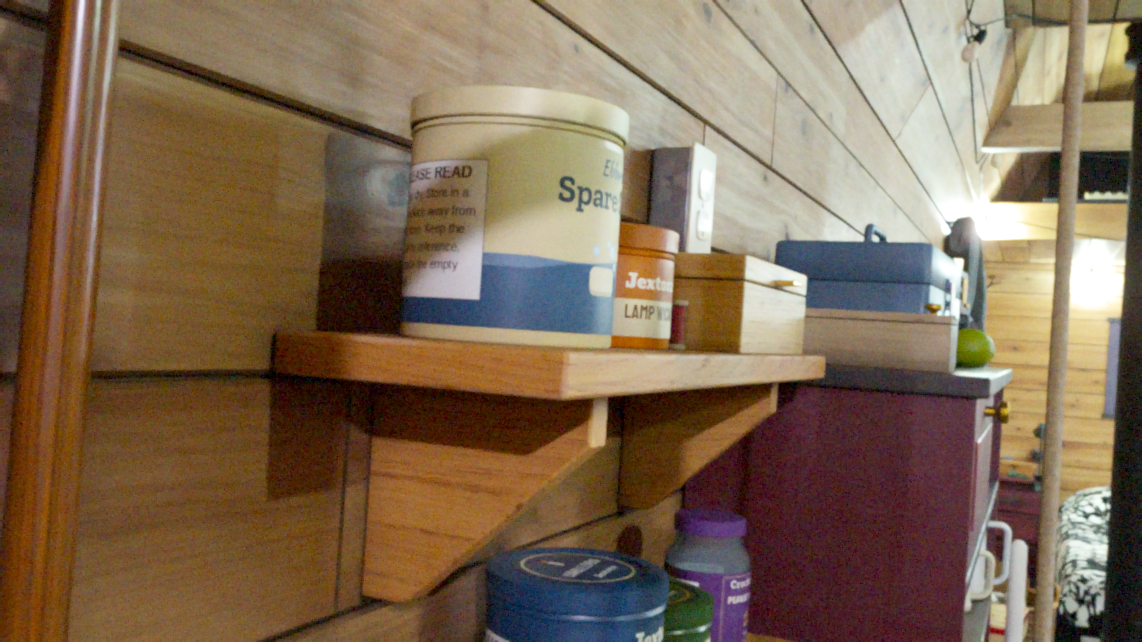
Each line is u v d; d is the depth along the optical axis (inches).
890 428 40.72
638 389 20.58
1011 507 214.26
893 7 75.41
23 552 14.05
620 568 26.29
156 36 17.18
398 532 22.88
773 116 55.58
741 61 49.27
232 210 19.02
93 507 16.49
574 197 20.07
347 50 21.84
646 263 25.26
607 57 34.54
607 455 36.48
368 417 23.23
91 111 14.41
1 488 14.99
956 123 119.79
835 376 41.33
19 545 14.06
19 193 15.05
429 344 18.61
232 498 19.36
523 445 21.62
